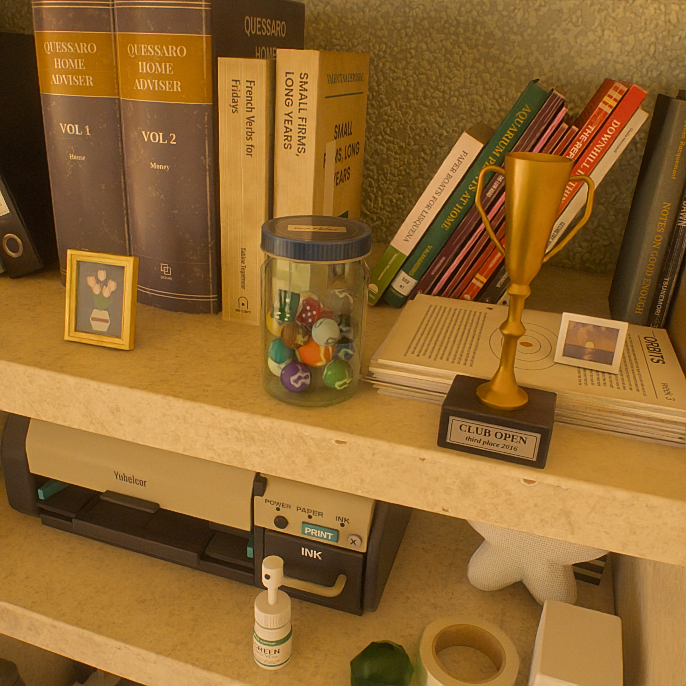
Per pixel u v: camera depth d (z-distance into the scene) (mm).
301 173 525
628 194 742
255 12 568
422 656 551
